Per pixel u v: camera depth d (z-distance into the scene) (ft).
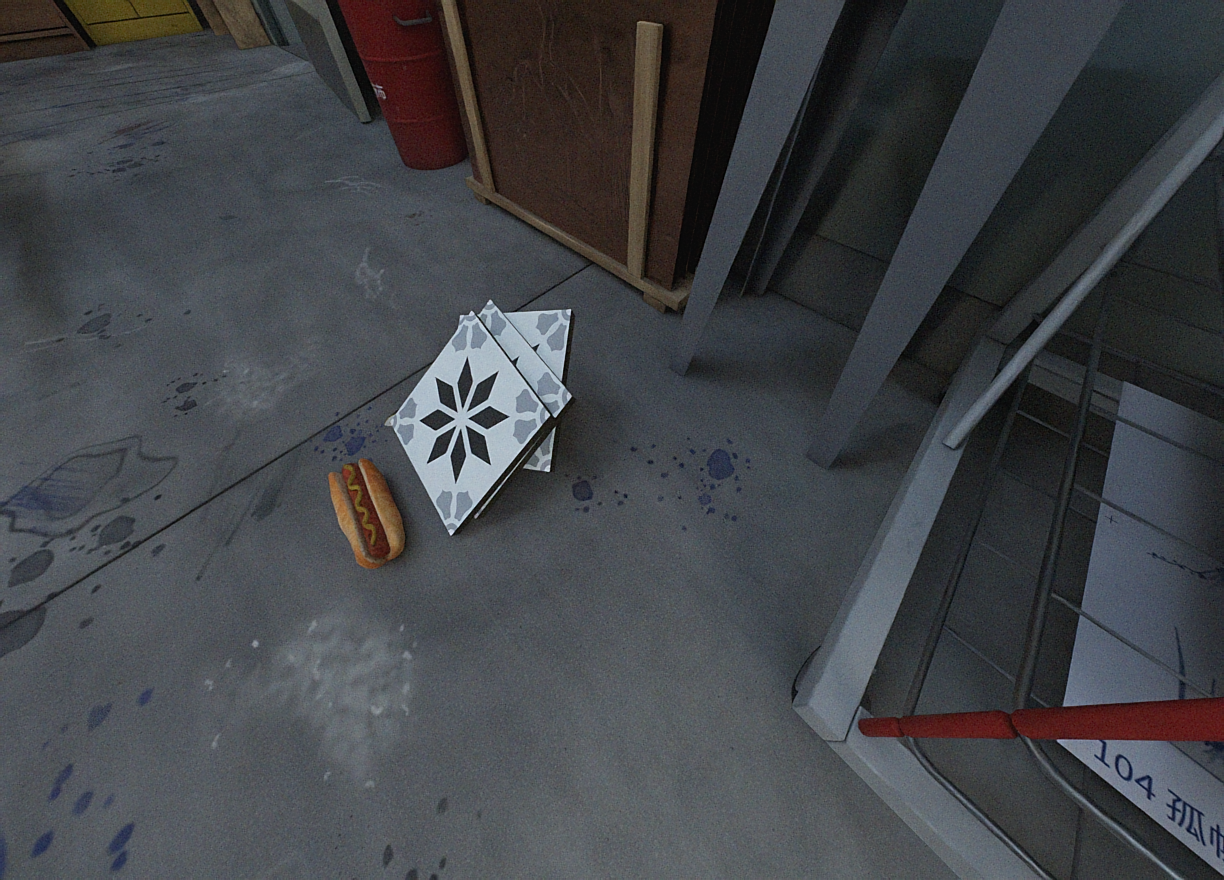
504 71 2.368
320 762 1.158
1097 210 1.247
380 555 1.403
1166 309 1.428
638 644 1.332
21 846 1.062
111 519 1.631
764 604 1.403
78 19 7.160
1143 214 1.013
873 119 1.736
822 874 1.013
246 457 1.808
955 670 1.276
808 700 0.887
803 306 2.425
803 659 1.300
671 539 1.550
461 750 1.171
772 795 1.104
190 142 4.278
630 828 1.068
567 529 1.580
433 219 3.158
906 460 1.754
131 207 3.353
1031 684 0.556
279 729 1.206
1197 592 0.866
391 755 1.166
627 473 1.731
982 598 1.406
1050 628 1.346
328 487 1.708
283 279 2.673
